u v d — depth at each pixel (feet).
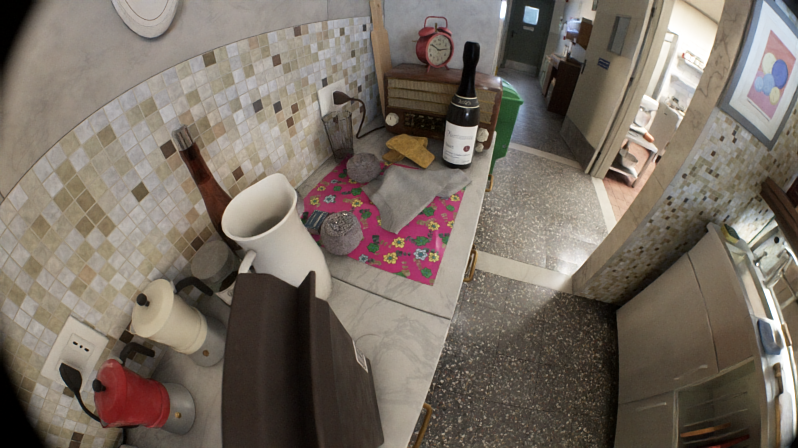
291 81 1.490
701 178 1.910
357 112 2.496
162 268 0.888
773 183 1.049
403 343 1.126
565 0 12.764
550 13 14.003
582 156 7.744
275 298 0.395
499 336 3.867
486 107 2.024
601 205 6.422
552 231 5.616
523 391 3.156
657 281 2.798
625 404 2.323
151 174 0.756
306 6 1.282
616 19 4.778
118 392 0.342
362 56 2.197
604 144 6.639
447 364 3.534
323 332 0.459
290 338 0.377
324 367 0.405
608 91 5.933
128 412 0.335
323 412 0.335
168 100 0.730
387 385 0.975
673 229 2.555
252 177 1.444
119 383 0.369
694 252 2.126
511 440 2.602
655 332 2.444
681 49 6.178
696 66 5.784
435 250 1.533
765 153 1.089
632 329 3.021
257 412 0.242
